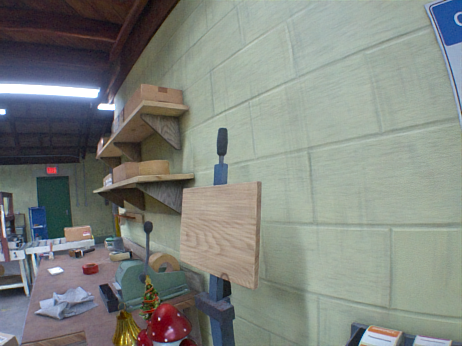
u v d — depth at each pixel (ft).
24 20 5.230
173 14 4.112
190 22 3.595
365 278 1.643
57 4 5.558
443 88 1.176
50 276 4.087
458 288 1.094
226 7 2.851
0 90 6.336
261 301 2.556
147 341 1.500
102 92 11.809
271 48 2.312
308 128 2.043
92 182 21.158
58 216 19.079
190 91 3.606
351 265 1.743
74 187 20.000
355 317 1.683
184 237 2.658
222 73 2.966
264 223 2.500
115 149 5.893
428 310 1.235
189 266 3.852
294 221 2.196
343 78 1.746
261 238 2.540
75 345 2.276
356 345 1.239
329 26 1.785
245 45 2.610
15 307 7.097
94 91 8.576
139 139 5.155
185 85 3.729
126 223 6.957
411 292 1.350
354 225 1.733
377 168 1.583
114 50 7.278
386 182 1.533
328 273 1.907
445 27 1.086
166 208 4.437
